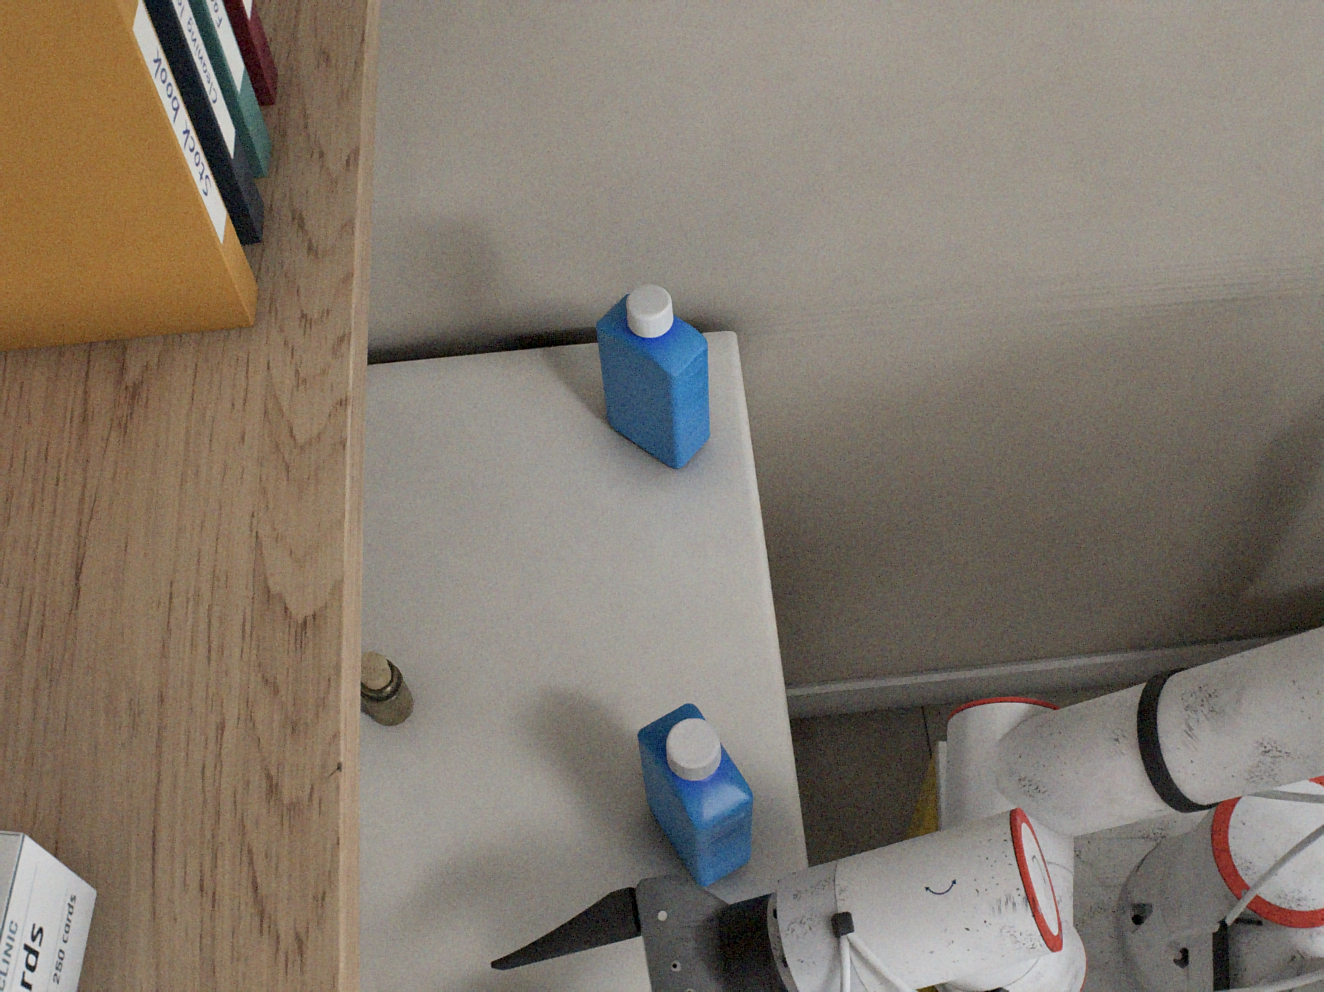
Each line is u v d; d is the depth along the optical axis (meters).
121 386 0.673
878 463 1.532
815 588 1.759
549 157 1.117
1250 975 0.928
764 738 1.095
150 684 0.596
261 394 0.668
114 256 0.637
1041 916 0.745
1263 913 0.937
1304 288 1.332
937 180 1.174
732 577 1.164
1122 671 2.032
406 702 1.099
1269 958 0.927
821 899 0.787
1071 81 1.090
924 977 0.772
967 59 1.064
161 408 0.666
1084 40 1.055
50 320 0.670
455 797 1.080
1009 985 0.802
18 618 0.613
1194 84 1.100
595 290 1.257
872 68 1.066
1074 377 1.428
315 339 0.682
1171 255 1.277
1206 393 1.471
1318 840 0.960
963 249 1.250
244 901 0.548
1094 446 1.540
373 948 1.024
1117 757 0.822
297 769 0.575
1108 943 1.140
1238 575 1.835
